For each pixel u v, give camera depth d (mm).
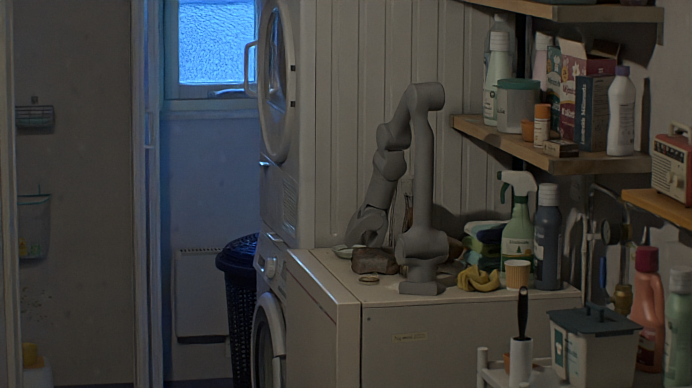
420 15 4321
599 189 3877
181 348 6016
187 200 5928
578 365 3326
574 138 3773
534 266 3917
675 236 3599
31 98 5740
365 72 4314
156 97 5455
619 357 3320
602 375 3318
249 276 5398
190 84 5961
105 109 5807
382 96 4335
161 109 5943
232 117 5901
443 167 4405
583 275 4127
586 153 3730
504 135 4001
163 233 5929
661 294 3420
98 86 5788
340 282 3985
